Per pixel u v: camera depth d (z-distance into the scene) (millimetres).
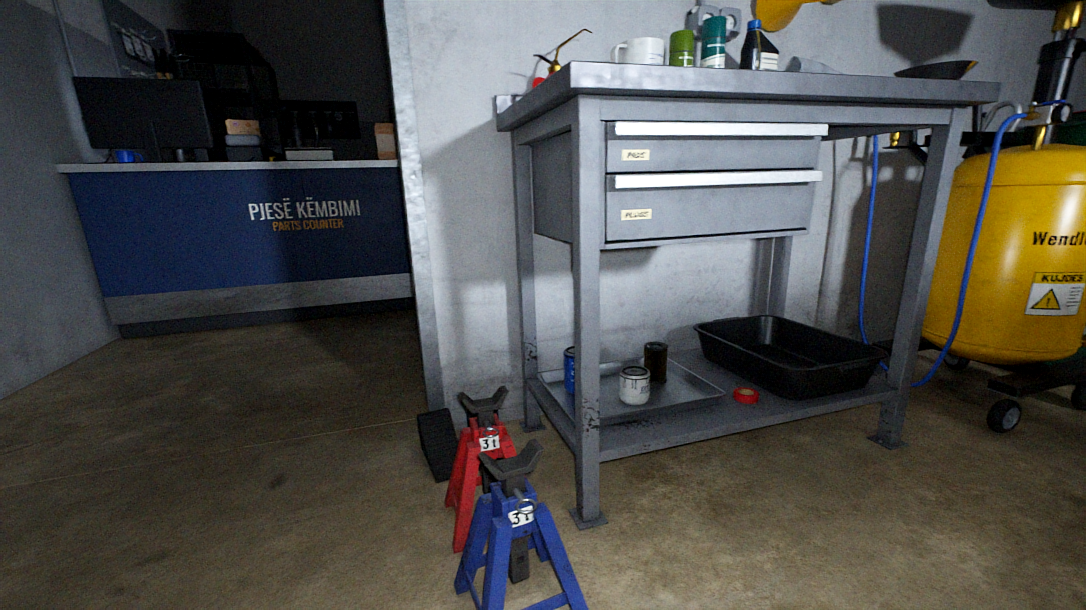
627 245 877
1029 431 1308
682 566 884
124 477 1232
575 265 871
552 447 1308
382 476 1199
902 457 1206
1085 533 932
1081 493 1048
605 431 1051
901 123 996
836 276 1736
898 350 1202
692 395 1207
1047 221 1209
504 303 1366
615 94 785
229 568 916
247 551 959
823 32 1461
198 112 2436
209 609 825
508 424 1445
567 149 955
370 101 5864
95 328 2346
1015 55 1730
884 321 1876
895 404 1226
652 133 804
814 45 1463
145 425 1517
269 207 2522
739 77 805
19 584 894
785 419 1111
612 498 1084
